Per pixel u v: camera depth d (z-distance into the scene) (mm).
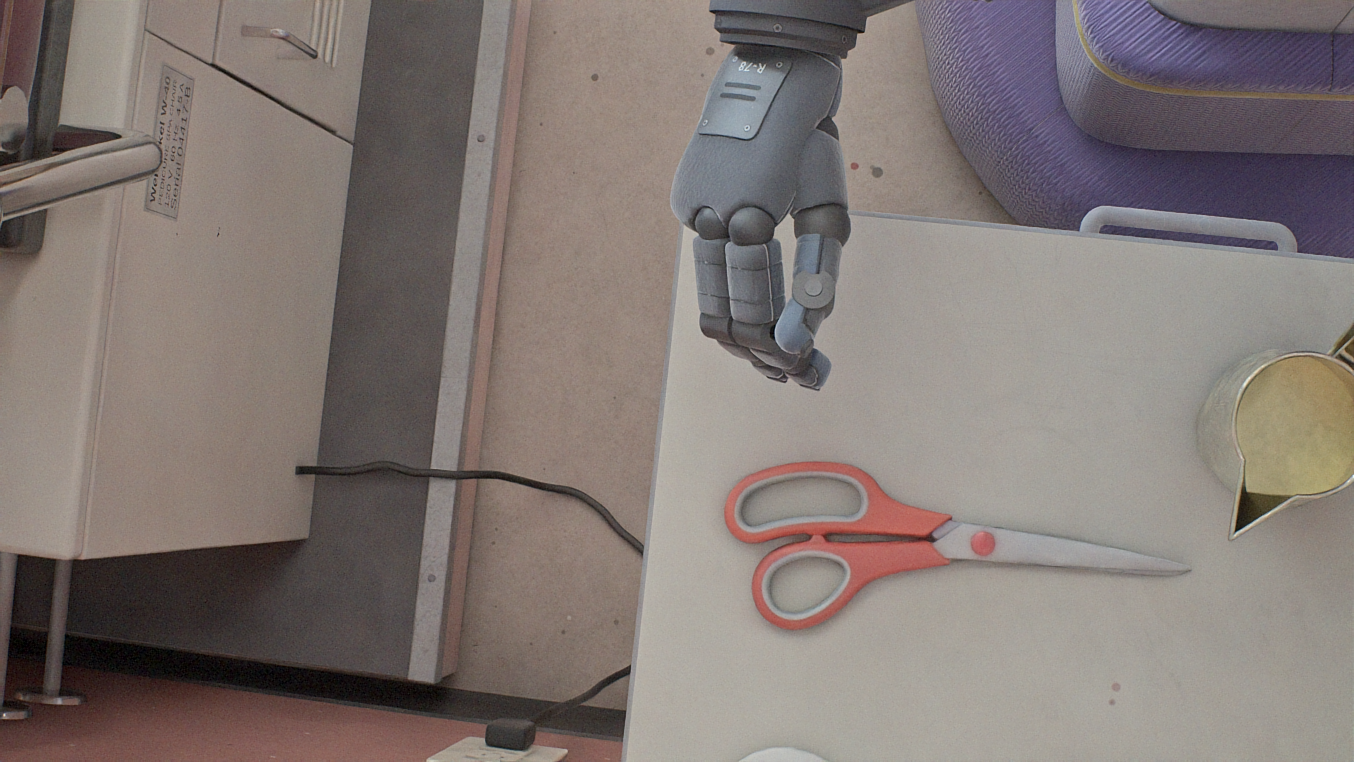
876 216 943
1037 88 1610
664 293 1824
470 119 1741
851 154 1809
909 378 936
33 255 1268
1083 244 929
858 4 824
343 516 1739
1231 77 1323
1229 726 909
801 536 939
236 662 1852
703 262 825
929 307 937
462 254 1735
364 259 1748
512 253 1844
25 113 1164
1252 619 910
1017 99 1614
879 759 929
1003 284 933
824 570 937
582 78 1844
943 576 929
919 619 930
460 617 1811
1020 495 927
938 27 1665
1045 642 922
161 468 1392
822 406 941
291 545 1744
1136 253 926
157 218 1340
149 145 1203
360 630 1732
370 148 1753
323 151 1672
